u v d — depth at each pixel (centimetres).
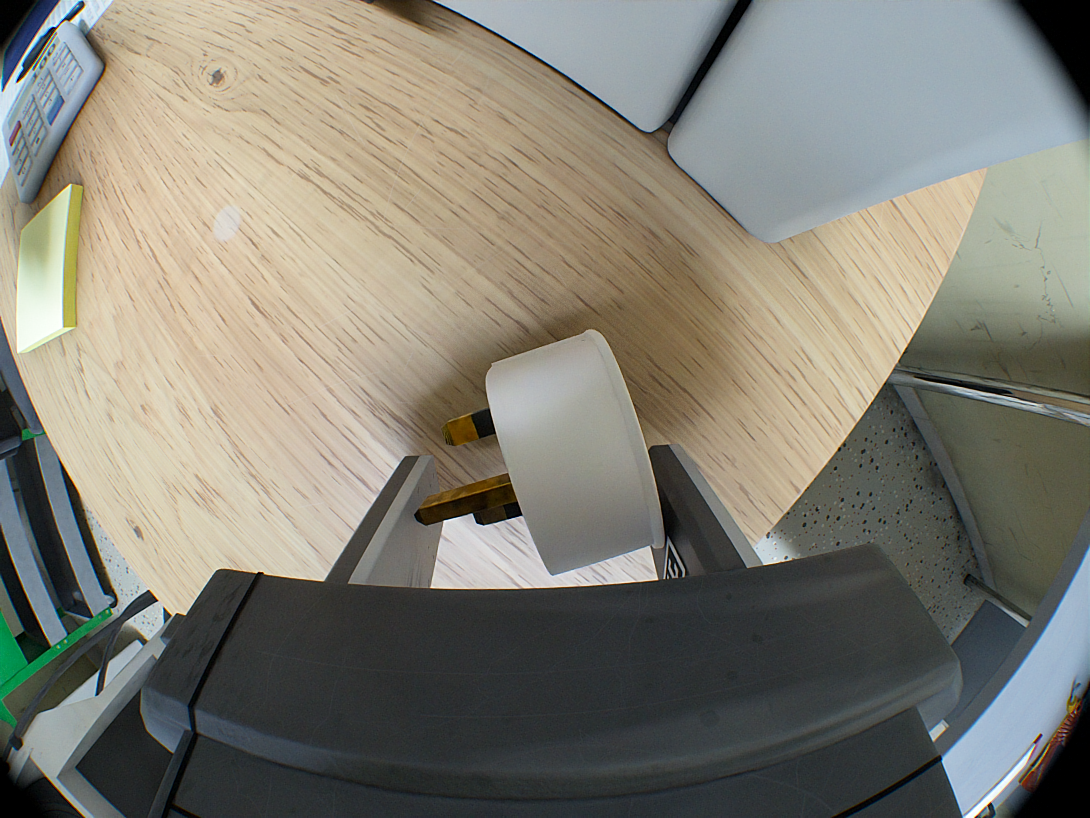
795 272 12.4
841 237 12.1
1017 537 60.0
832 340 12.6
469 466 13.8
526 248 12.7
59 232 12.1
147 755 17.2
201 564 15.0
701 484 8.7
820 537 88.9
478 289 13.0
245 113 12.2
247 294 13.2
